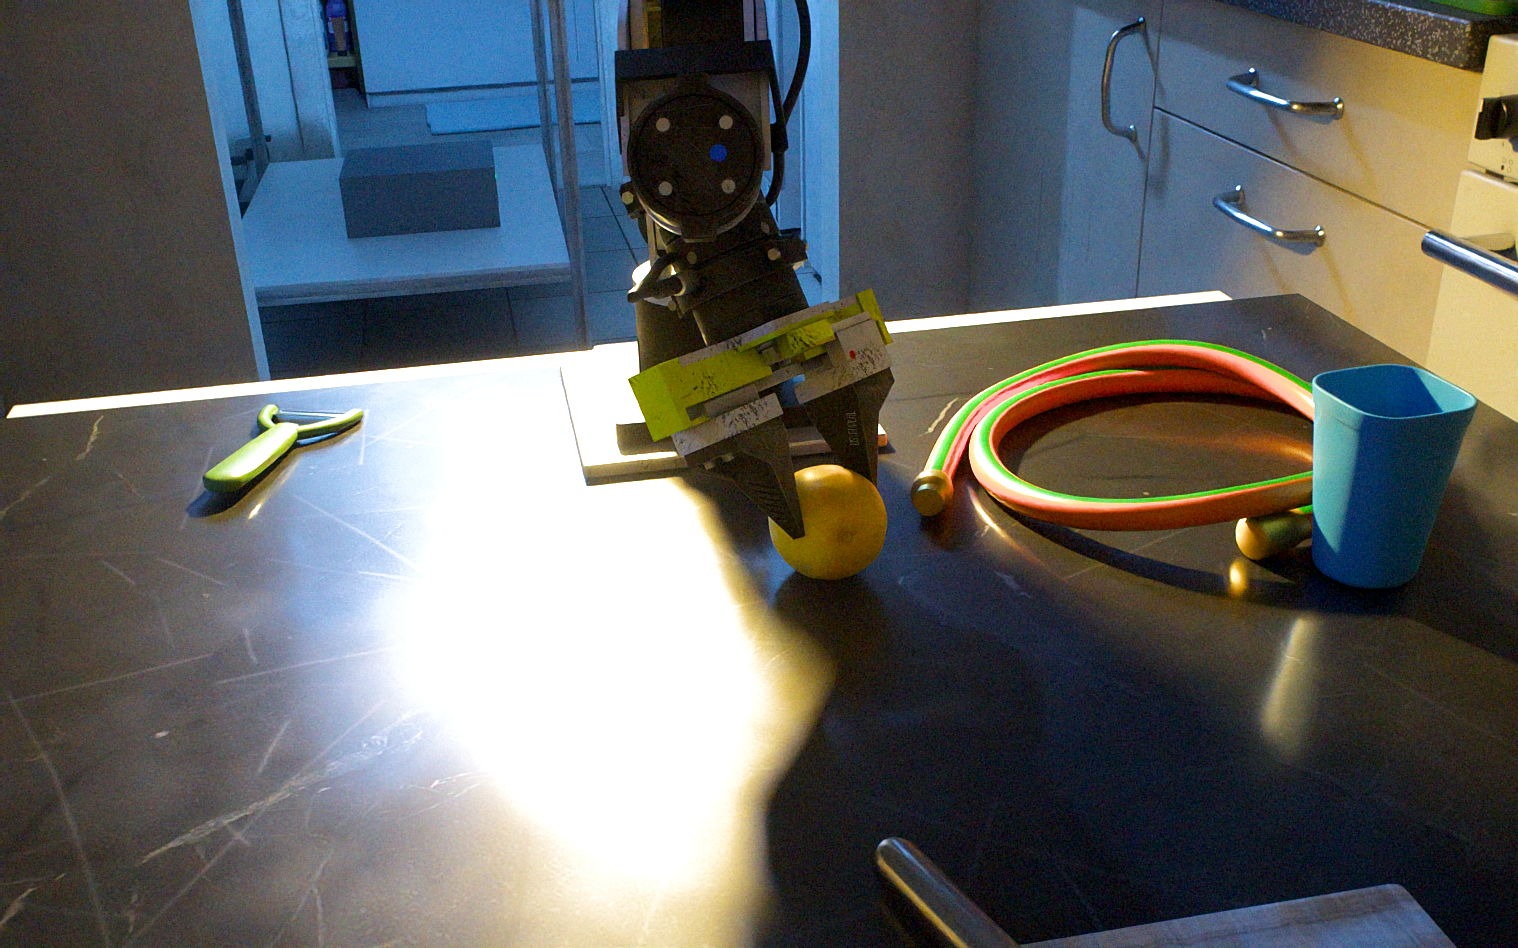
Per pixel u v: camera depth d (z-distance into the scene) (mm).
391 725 669
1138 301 1161
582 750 647
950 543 807
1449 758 622
